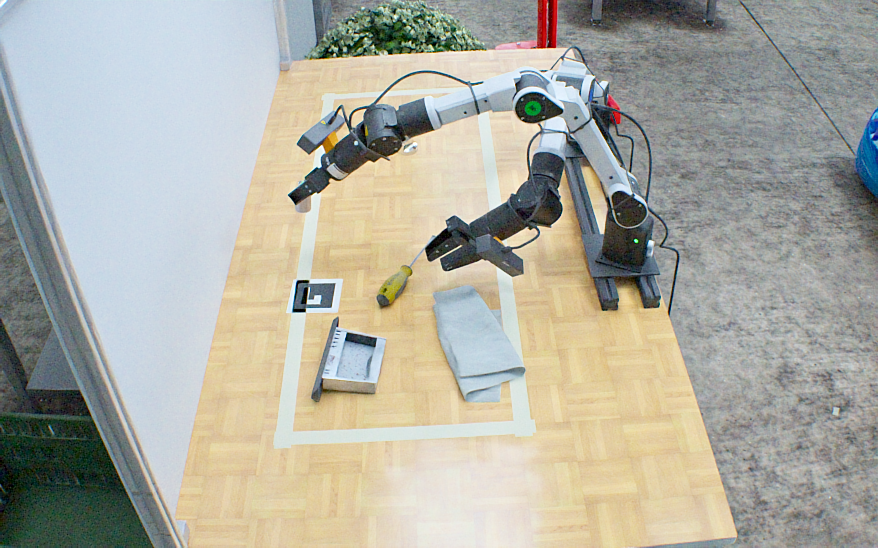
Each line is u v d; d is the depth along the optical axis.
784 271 2.722
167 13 1.331
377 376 1.431
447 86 2.277
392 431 1.371
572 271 1.662
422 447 1.344
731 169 3.203
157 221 1.265
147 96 1.230
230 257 1.731
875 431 2.175
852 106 3.583
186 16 1.444
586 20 4.331
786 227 2.906
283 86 2.325
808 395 2.298
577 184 1.847
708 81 3.774
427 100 1.422
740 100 3.630
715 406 2.293
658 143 3.363
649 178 1.548
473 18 4.389
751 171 3.188
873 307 2.563
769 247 2.823
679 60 3.946
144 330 1.182
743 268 2.744
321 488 1.287
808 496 2.033
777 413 2.257
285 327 1.572
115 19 1.092
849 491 2.031
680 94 3.680
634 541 1.186
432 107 1.416
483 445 1.341
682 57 3.971
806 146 3.323
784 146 3.325
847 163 3.218
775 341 2.474
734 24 4.282
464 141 2.052
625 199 1.507
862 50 4.048
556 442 1.338
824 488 2.047
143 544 2.003
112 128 1.083
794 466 2.111
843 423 2.208
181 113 1.409
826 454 2.131
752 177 3.156
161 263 1.276
